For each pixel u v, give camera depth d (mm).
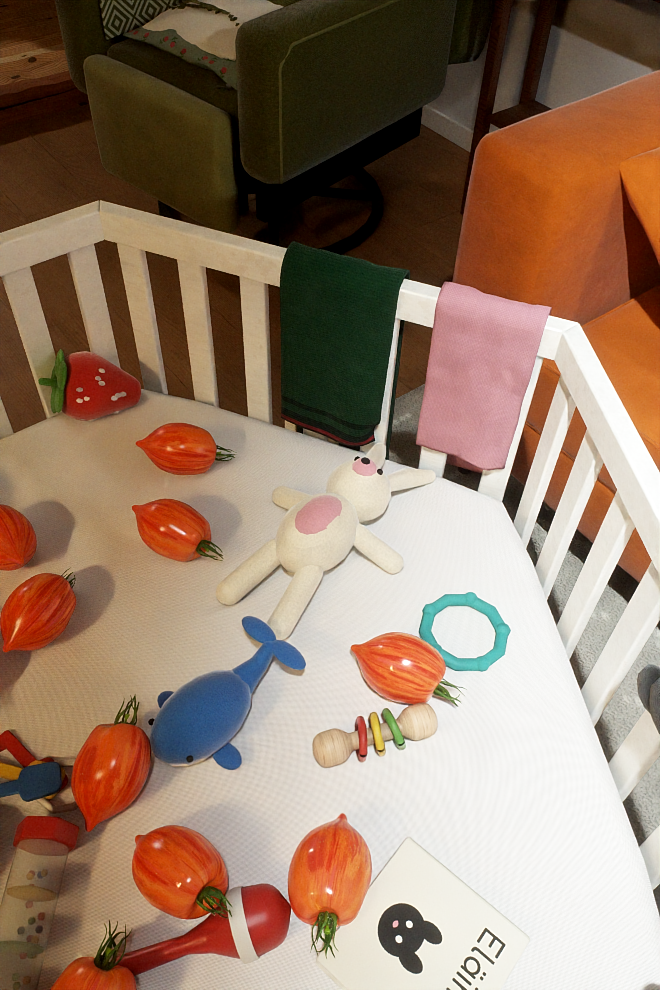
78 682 803
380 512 910
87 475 979
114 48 1867
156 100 1746
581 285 1226
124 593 872
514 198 1111
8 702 789
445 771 757
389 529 937
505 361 859
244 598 872
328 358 942
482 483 1014
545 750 774
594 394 758
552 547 903
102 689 799
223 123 1686
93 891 682
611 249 1214
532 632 859
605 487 1237
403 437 1688
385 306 863
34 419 1699
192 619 853
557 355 832
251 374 1032
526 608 879
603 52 2011
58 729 772
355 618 859
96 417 1024
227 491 966
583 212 1106
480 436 941
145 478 976
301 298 894
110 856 701
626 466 708
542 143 1105
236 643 837
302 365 964
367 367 927
